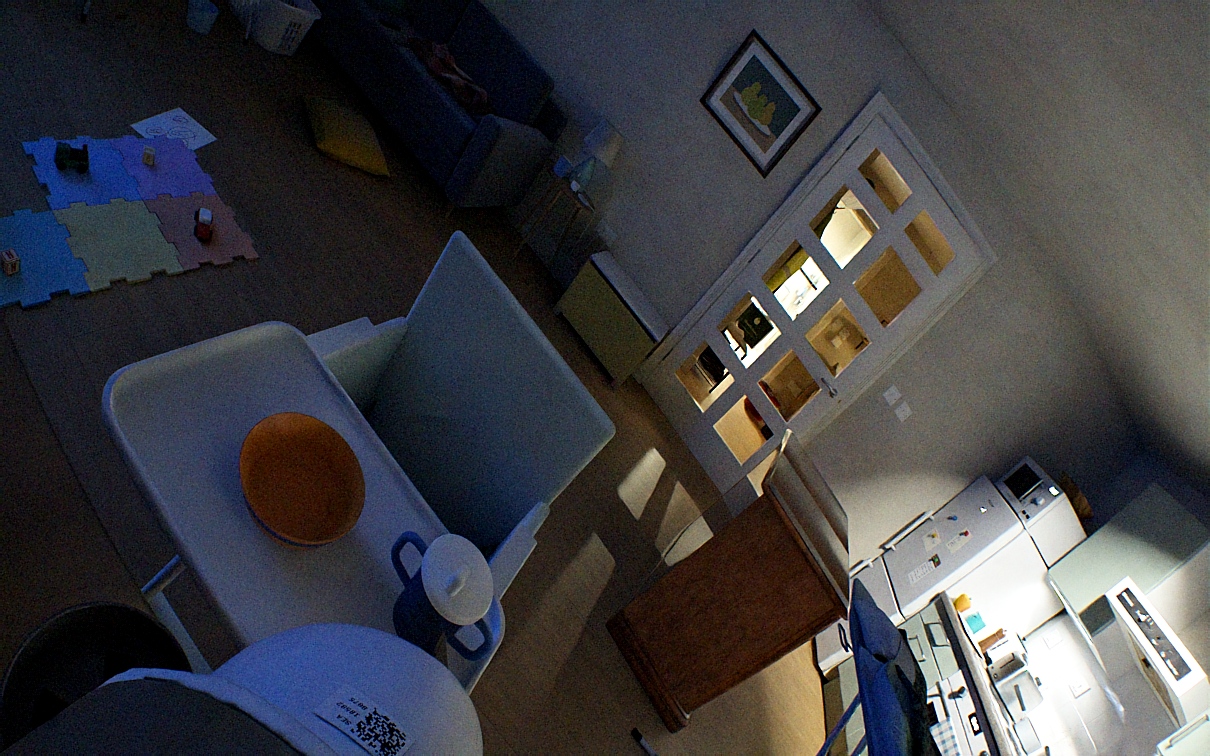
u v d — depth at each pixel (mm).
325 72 2888
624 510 2424
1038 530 2208
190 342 1316
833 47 2463
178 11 2152
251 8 2290
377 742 80
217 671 96
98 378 1071
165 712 55
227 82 2117
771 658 1561
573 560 1959
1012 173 2091
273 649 99
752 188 2859
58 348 1027
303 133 2328
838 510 2063
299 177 2107
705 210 3005
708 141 2885
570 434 712
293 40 2623
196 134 1781
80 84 1468
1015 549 2241
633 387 3369
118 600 333
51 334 1028
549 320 3043
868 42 2380
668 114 2933
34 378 952
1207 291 1123
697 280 3142
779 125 2691
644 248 3223
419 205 2732
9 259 978
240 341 525
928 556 2673
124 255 1280
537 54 3139
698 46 2752
